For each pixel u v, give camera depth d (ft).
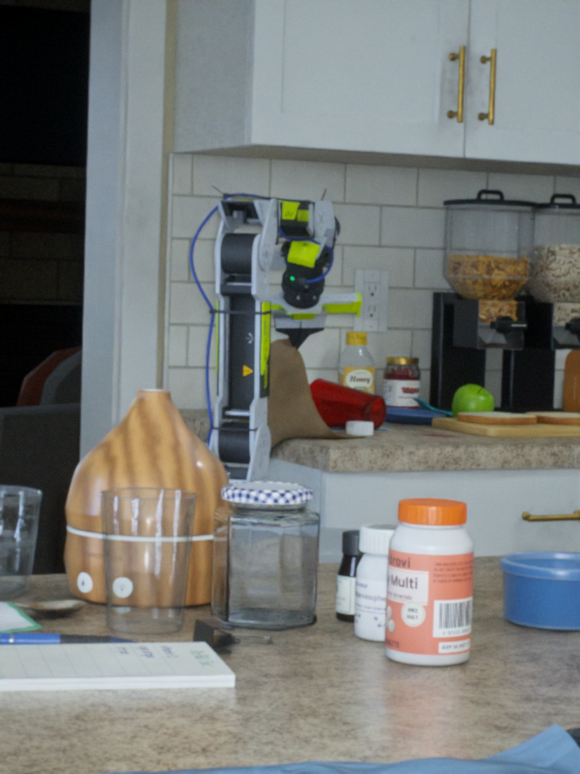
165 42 10.948
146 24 10.885
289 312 9.619
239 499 4.456
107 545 4.676
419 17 10.529
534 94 10.889
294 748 3.366
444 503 4.166
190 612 4.667
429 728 3.548
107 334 11.084
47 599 4.784
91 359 11.323
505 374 11.893
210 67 10.577
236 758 3.285
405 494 9.515
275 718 3.588
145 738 3.404
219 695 3.767
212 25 10.554
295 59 10.217
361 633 4.387
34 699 3.681
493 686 3.931
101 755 3.276
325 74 10.301
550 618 4.566
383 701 3.760
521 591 4.602
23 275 26.287
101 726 3.482
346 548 4.598
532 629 4.587
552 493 9.899
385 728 3.537
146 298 11.001
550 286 11.490
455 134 10.650
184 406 11.180
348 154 10.675
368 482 9.418
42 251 26.382
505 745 3.437
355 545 4.586
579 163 11.024
